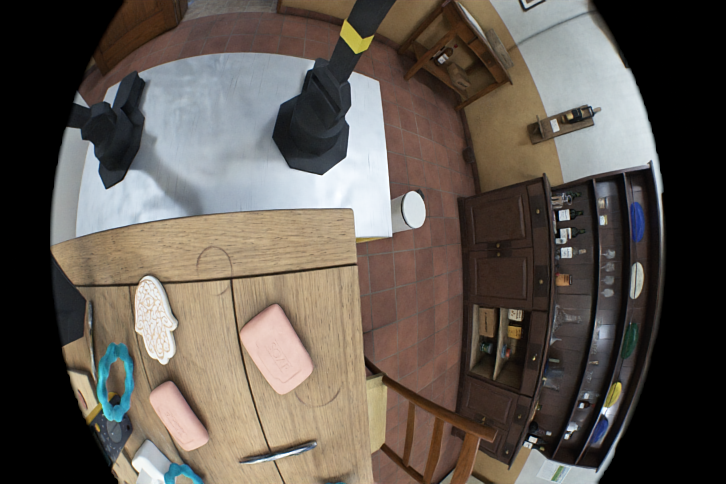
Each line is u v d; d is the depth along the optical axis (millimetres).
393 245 1252
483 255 1410
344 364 259
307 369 209
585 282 734
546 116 939
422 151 1452
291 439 210
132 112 180
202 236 181
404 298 1277
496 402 1157
